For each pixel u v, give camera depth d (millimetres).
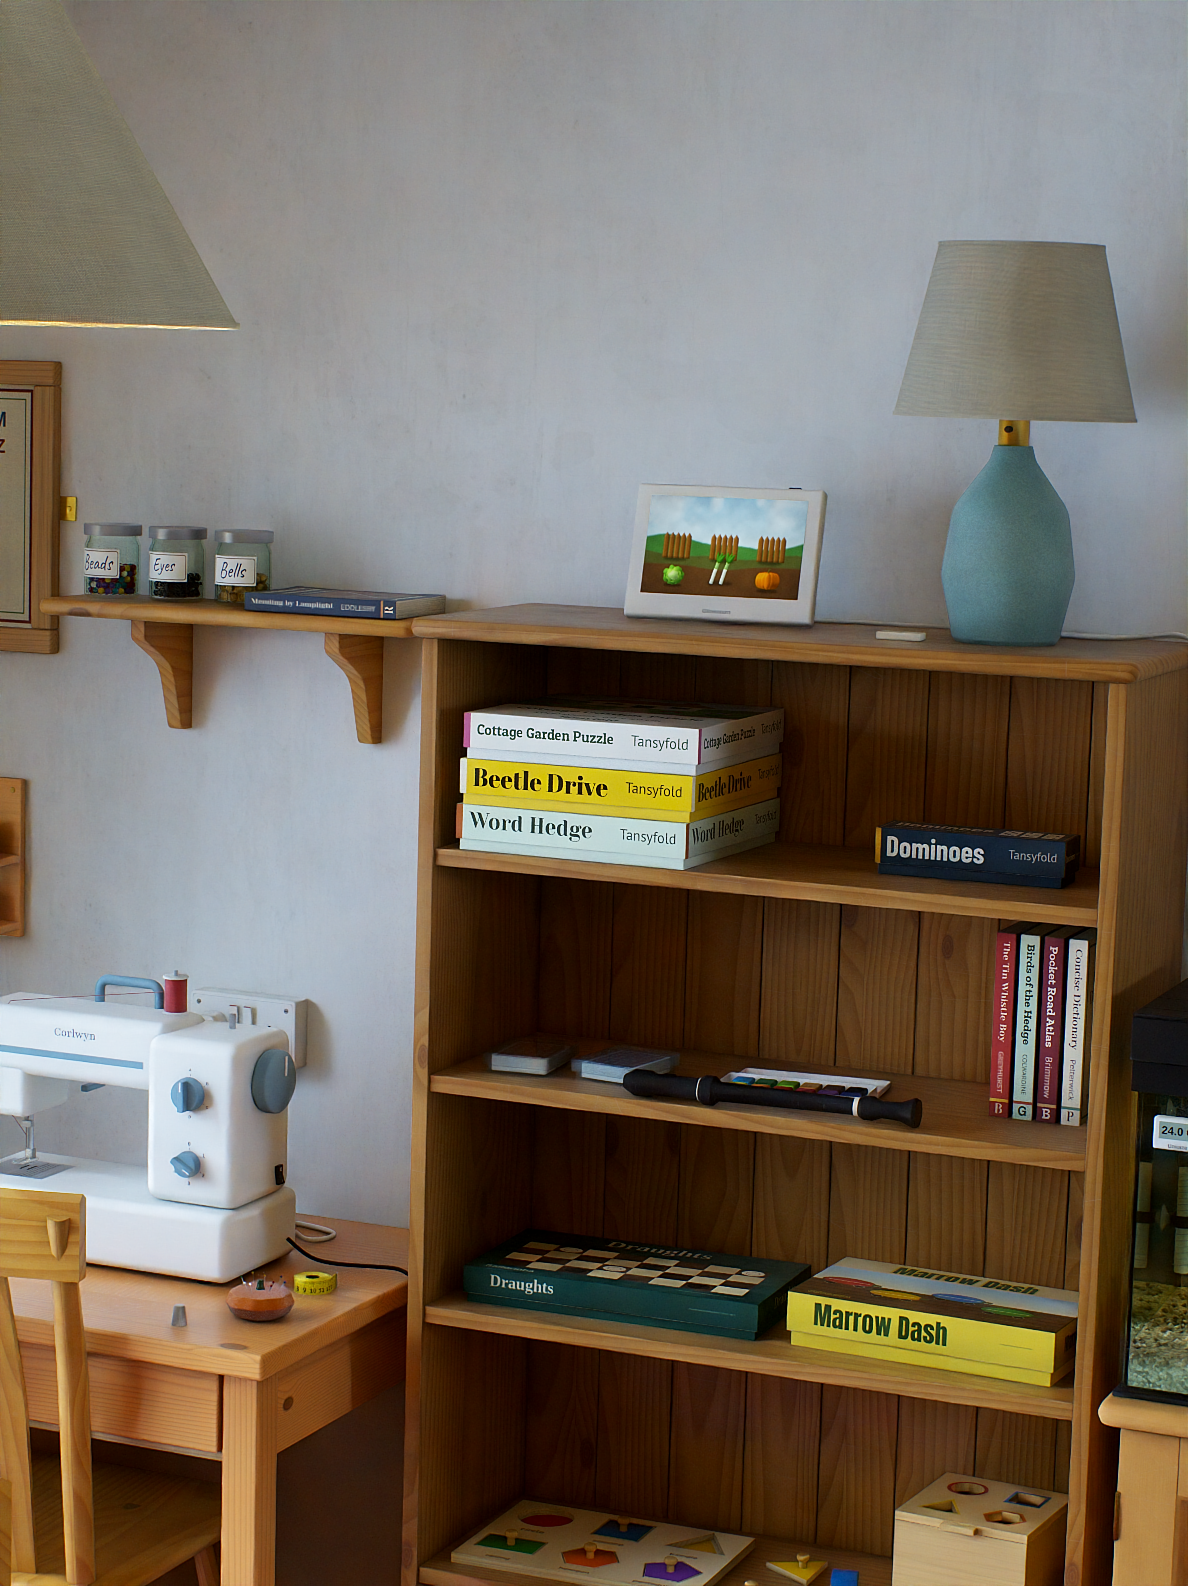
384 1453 4084
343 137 3969
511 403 3918
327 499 4027
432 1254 3740
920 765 3732
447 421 3953
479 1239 3852
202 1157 3776
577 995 3928
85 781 4203
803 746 3784
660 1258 3798
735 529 3660
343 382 4002
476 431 3940
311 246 4000
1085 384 3390
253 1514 3575
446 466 3960
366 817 4050
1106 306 3426
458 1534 3861
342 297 3991
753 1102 3558
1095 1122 3396
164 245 1896
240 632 4093
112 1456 4242
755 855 3681
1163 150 3585
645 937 3886
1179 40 3566
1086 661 3342
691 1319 3651
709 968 3858
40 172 1844
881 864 3571
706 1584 3714
